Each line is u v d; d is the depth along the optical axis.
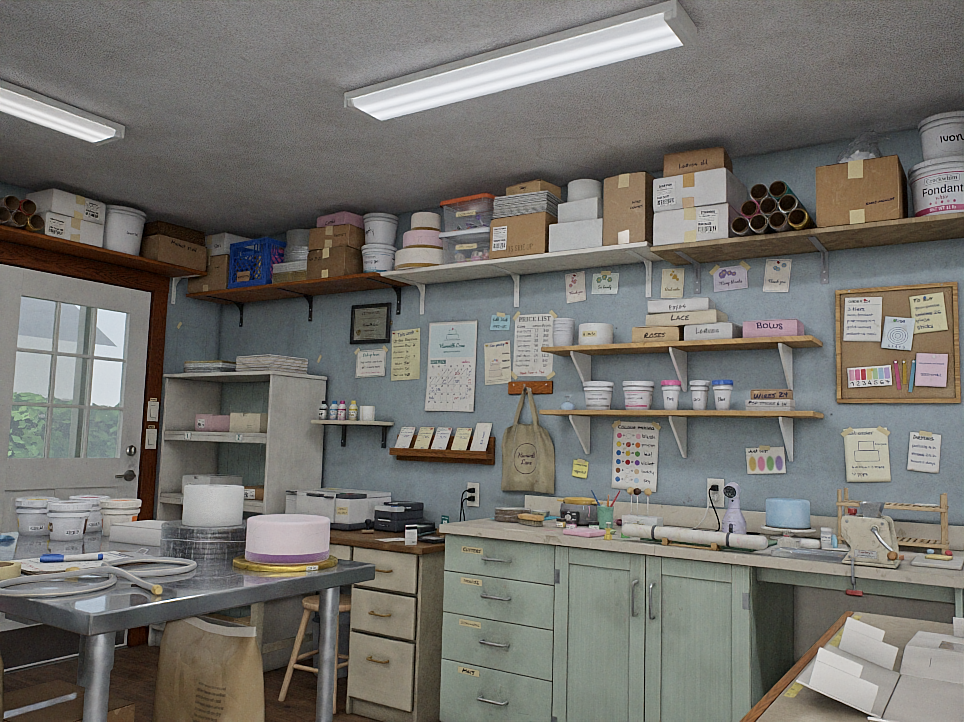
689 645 2.622
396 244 4.357
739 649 2.531
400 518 3.874
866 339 3.027
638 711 2.688
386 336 4.311
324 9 2.289
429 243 3.944
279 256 4.549
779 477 3.162
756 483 3.207
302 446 4.346
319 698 1.956
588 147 3.302
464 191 3.936
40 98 2.926
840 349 3.072
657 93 2.775
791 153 3.258
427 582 3.399
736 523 3.015
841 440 3.053
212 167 3.686
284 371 4.364
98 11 2.336
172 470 4.665
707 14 2.258
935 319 2.909
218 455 4.936
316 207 4.287
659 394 3.464
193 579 1.735
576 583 2.861
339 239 4.199
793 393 3.164
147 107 3.021
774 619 2.792
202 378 4.658
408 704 3.316
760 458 3.205
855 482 3.012
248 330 4.941
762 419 3.219
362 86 2.786
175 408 4.694
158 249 4.425
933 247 2.947
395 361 4.279
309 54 2.563
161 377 4.703
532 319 3.844
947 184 2.709
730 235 3.098
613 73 2.634
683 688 2.619
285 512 4.090
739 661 2.527
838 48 2.428
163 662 2.092
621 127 3.083
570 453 3.668
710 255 3.271
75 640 4.243
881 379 2.985
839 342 3.075
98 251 4.155
